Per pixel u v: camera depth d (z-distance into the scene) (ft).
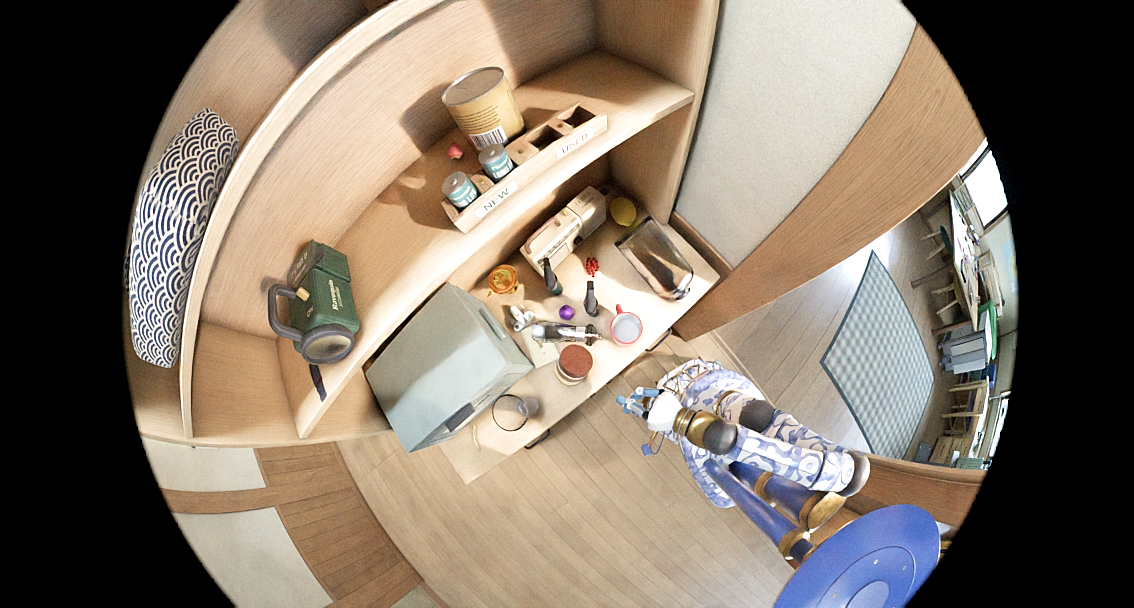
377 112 0.941
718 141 1.491
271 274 1.016
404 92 0.957
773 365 4.821
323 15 0.313
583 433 5.164
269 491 2.660
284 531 2.277
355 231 1.295
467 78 0.930
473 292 2.863
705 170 1.821
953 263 1.992
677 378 4.297
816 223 1.175
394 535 5.037
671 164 1.876
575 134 1.062
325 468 4.925
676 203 2.499
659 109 1.157
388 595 3.235
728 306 2.875
